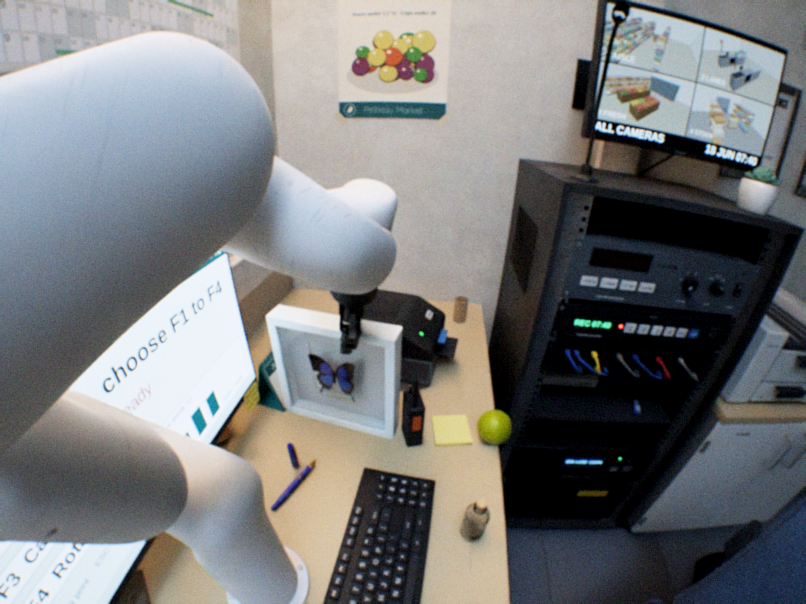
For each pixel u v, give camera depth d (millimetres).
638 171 900
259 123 122
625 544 1071
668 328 682
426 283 1189
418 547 475
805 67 623
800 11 551
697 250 629
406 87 890
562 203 576
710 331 672
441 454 653
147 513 176
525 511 1100
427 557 474
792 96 674
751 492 875
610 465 933
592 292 674
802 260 906
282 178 234
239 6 673
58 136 59
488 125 914
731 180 848
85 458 139
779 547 363
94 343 84
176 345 430
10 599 172
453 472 616
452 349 840
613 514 1076
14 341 58
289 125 982
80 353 79
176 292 423
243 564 291
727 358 702
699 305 646
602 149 858
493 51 811
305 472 591
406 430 648
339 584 416
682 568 949
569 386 971
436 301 1204
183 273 112
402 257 1154
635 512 1049
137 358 359
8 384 59
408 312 838
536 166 760
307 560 460
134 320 99
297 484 570
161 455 203
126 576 314
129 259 85
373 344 574
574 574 998
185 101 88
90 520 137
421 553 470
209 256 124
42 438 118
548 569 1025
